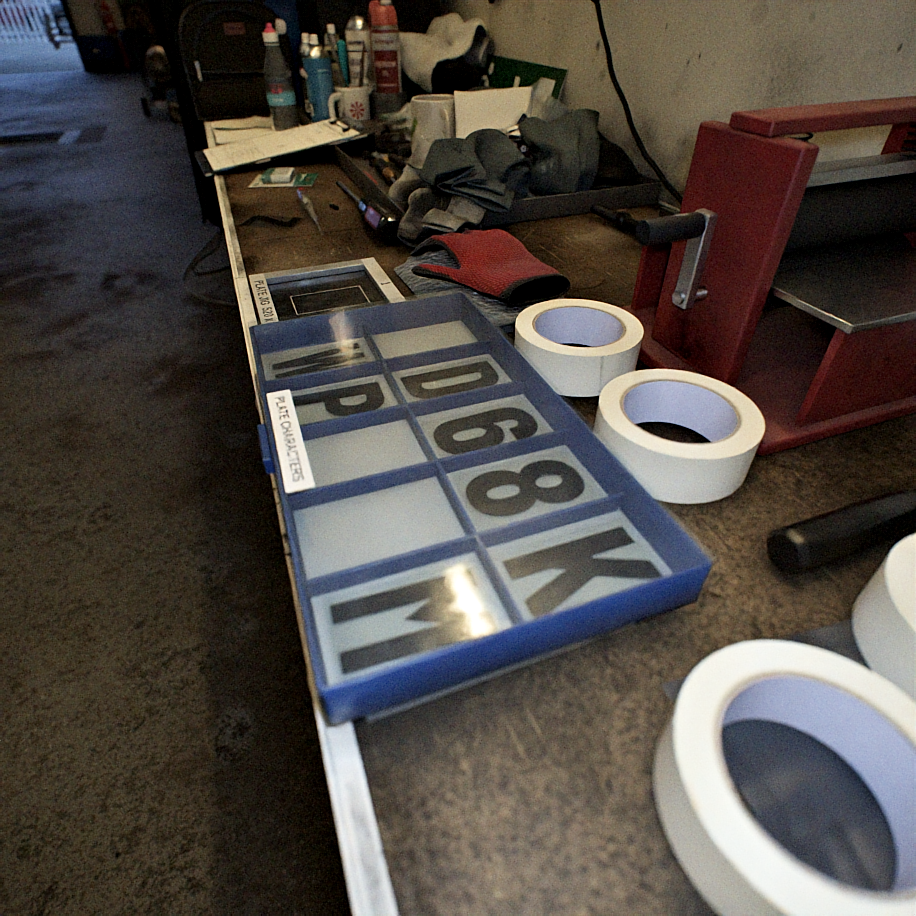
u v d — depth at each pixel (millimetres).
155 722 1118
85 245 3242
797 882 188
